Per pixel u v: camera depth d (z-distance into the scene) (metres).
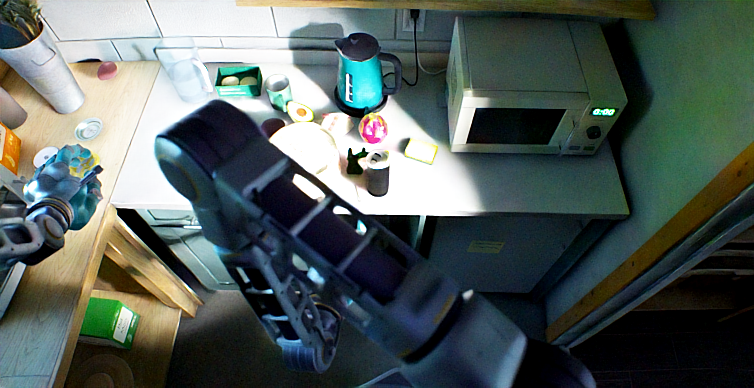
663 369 1.932
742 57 0.905
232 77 1.544
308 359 0.800
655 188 1.233
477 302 0.498
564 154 1.413
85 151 1.087
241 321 2.040
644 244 1.256
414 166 1.387
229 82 1.530
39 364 1.073
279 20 1.475
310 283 0.530
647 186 1.274
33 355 1.083
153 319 1.892
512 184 1.355
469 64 1.254
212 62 1.616
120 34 1.522
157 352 1.822
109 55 1.604
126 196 1.326
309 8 1.434
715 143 0.984
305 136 1.318
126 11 1.440
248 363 1.947
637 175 1.329
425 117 1.489
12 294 1.147
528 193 1.339
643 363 1.945
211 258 1.723
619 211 1.309
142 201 1.318
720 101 0.966
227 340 1.996
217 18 1.471
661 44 1.196
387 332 0.484
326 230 0.510
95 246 1.241
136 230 2.272
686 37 1.084
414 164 1.391
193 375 1.918
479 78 1.227
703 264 1.580
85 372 1.736
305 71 1.594
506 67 1.249
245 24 1.491
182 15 1.460
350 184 1.352
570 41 1.307
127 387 1.713
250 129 0.540
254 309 0.742
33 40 1.248
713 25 0.987
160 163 0.529
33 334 1.110
